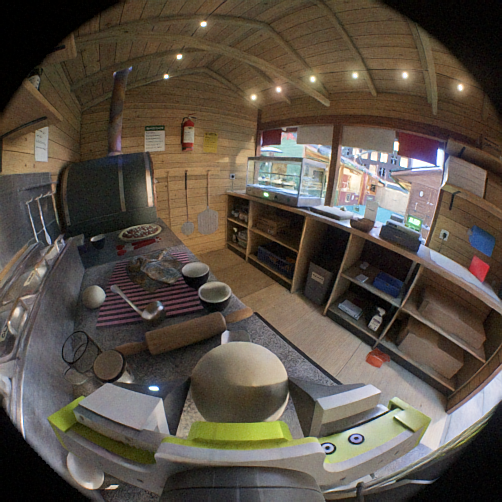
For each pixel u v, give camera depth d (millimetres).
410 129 909
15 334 105
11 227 247
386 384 956
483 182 410
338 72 1002
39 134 328
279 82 1511
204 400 102
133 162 1040
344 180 11422
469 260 781
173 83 1390
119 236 922
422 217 4310
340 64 883
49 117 207
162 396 73
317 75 1172
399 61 476
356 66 812
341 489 57
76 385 208
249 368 116
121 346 304
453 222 871
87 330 350
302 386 100
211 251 2878
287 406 270
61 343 242
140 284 563
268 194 1951
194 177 2199
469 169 481
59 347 226
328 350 1338
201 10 351
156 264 652
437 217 997
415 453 100
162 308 409
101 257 711
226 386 105
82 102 818
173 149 1855
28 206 351
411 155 1050
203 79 1556
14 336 102
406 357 1025
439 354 803
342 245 1945
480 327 541
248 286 2119
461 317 694
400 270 1431
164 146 1767
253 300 1901
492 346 357
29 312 161
